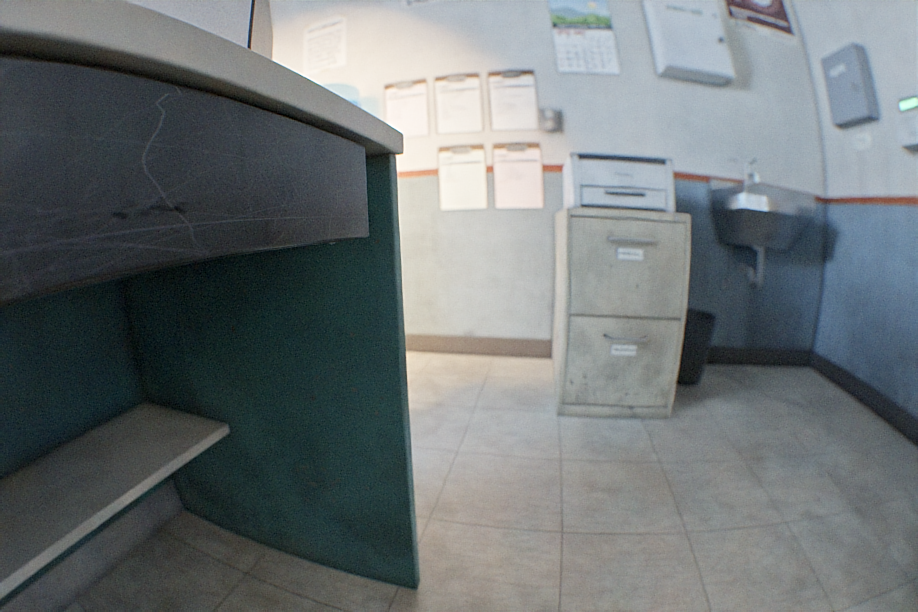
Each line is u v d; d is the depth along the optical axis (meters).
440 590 0.625
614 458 0.994
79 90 0.095
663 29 1.116
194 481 0.748
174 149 0.155
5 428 0.388
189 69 0.143
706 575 0.526
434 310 1.964
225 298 0.568
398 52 1.638
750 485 0.737
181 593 0.559
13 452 0.398
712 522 0.661
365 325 0.505
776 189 1.011
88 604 0.454
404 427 0.531
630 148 1.468
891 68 0.397
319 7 1.657
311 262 0.505
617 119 1.446
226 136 0.189
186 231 0.173
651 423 1.152
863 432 0.746
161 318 0.635
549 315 1.799
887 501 0.432
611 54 1.346
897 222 0.647
